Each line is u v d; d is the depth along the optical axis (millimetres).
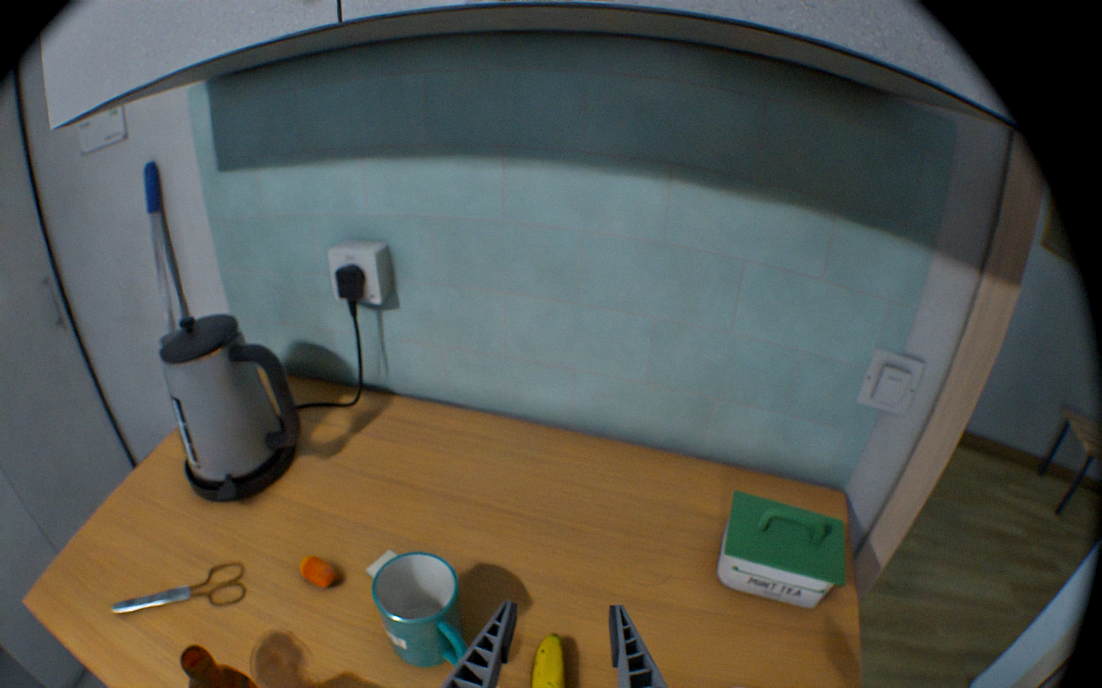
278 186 721
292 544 660
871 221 476
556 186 603
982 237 414
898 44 167
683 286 626
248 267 841
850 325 564
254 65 560
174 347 613
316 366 931
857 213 479
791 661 511
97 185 839
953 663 1273
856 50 183
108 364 1227
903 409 592
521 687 517
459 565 637
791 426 683
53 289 1032
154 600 573
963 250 439
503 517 692
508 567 633
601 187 585
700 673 515
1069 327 1448
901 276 496
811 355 611
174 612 572
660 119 508
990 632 1318
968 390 524
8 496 1026
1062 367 1576
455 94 563
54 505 1197
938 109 355
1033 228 356
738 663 518
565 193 605
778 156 481
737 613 567
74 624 539
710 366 679
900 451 637
